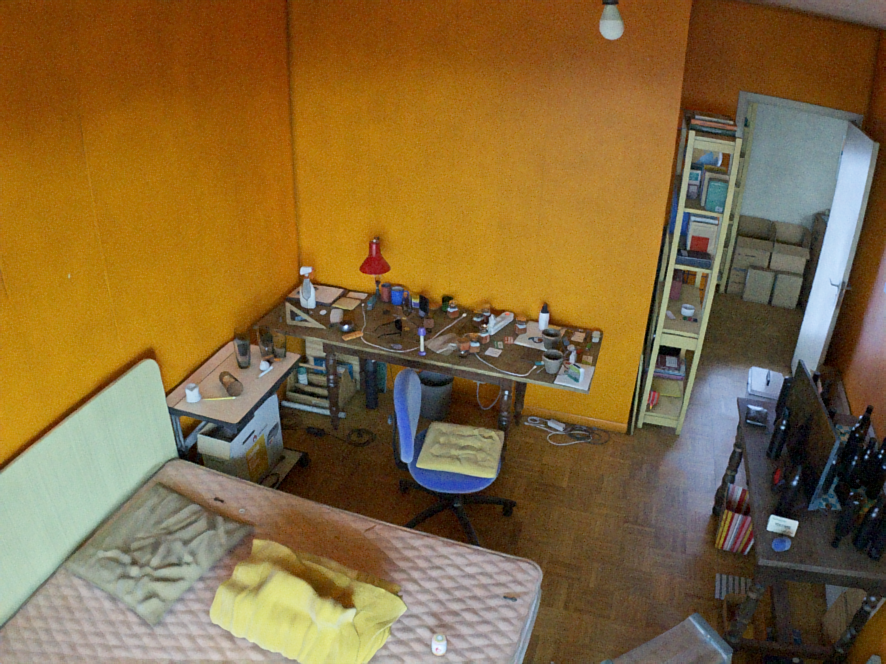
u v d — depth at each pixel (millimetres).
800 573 2391
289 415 4437
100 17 2343
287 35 3766
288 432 4281
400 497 3779
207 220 3397
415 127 3824
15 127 2083
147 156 2842
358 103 3856
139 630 2288
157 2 2642
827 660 2582
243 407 3187
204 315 3524
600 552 3413
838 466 2571
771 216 6135
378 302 4305
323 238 4360
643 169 3536
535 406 4461
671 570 3285
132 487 2966
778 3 3172
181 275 3266
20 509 2296
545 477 3950
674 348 5156
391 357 3887
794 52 4069
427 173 3936
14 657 2083
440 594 2534
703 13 4162
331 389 4136
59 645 2173
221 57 3205
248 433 3502
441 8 3451
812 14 3878
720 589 3137
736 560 3322
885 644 2329
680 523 3591
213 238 3481
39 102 2164
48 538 2459
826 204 5888
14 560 2278
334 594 2288
